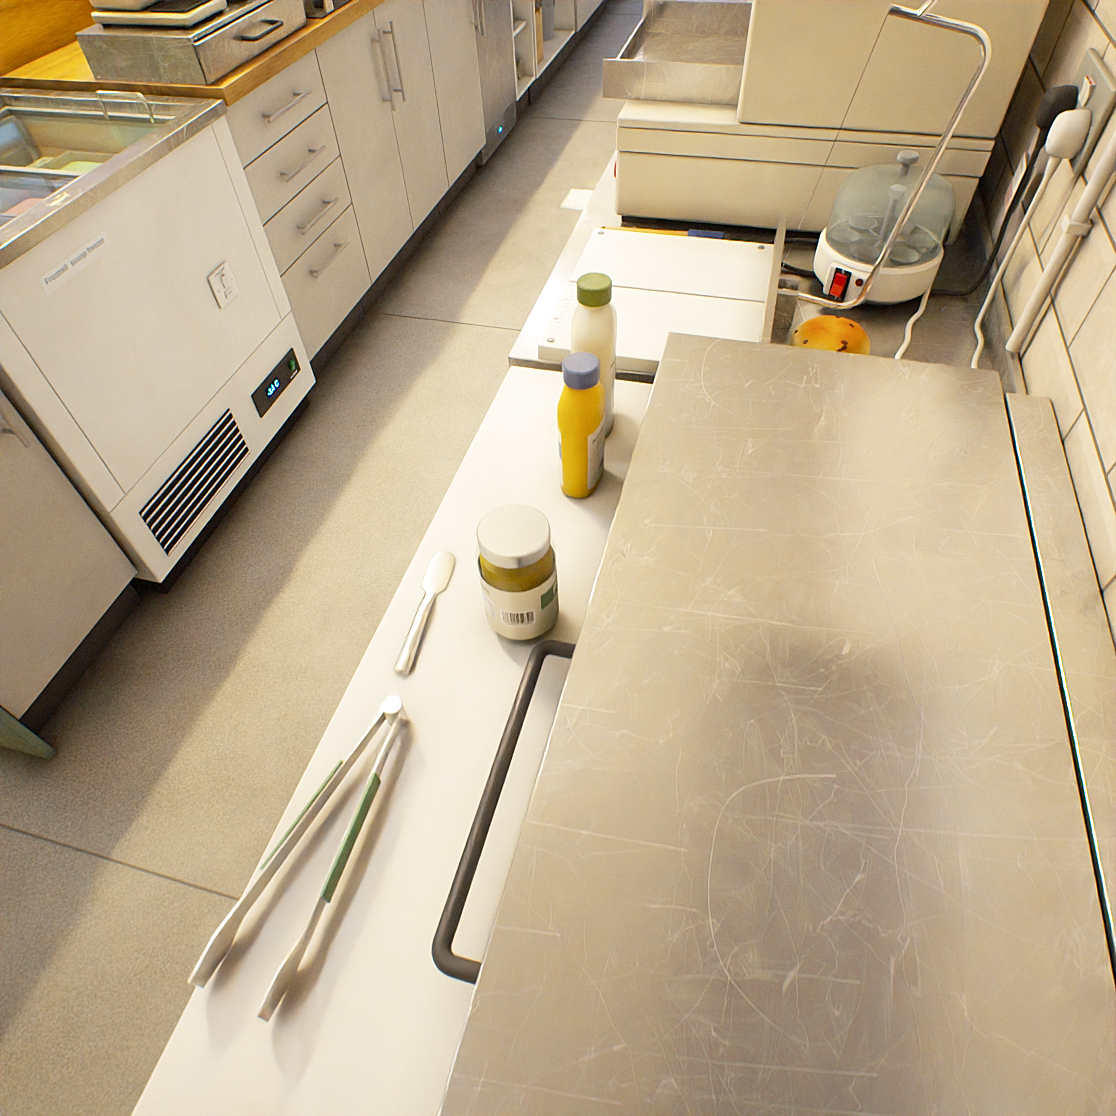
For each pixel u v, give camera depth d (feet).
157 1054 4.115
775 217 3.815
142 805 5.065
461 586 2.458
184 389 5.864
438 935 1.613
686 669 1.936
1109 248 2.383
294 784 5.124
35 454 4.785
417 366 8.274
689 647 1.979
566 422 2.433
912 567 2.126
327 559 6.460
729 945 1.509
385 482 7.067
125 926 4.560
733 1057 1.385
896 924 1.521
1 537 4.656
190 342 5.834
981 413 2.553
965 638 1.964
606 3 17.539
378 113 8.053
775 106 3.435
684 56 4.174
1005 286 3.282
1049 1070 1.351
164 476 5.823
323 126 7.122
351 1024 1.654
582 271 3.609
